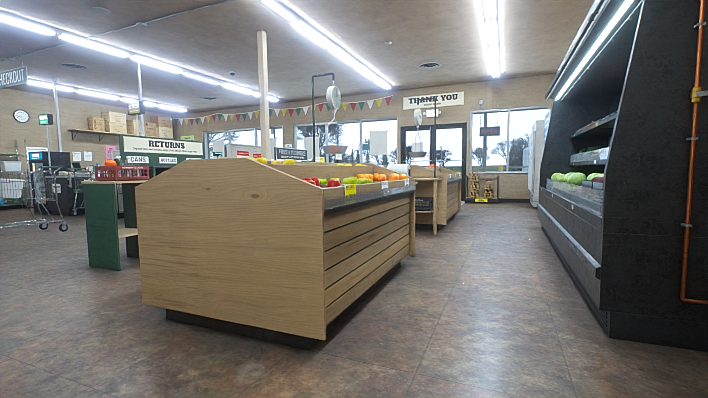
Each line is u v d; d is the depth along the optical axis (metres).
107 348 1.801
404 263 3.360
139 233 2.093
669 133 1.668
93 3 4.809
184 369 1.598
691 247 1.671
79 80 8.716
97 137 11.453
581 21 5.636
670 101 1.657
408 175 3.338
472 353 1.700
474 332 1.919
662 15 1.642
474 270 3.094
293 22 5.401
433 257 3.574
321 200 1.584
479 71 8.435
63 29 5.653
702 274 1.663
